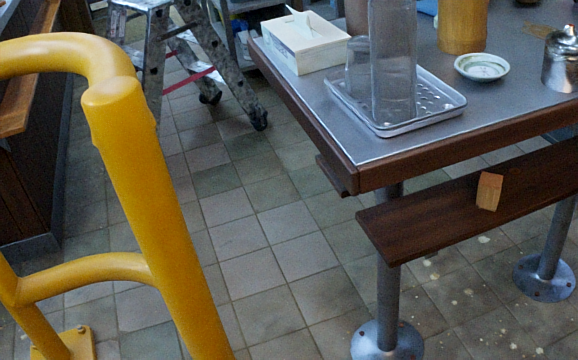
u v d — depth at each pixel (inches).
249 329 62.55
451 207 40.46
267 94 111.56
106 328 64.69
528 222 71.09
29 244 75.35
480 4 33.56
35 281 51.10
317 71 36.20
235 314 64.81
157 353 60.79
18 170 68.29
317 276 68.38
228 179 88.27
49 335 55.41
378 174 27.05
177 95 116.81
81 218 84.26
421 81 32.77
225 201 83.52
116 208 85.39
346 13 37.19
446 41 35.84
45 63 36.58
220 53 87.43
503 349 55.26
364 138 28.69
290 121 101.41
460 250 68.75
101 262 52.48
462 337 57.54
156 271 30.15
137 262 51.85
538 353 53.95
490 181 38.58
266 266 70.94
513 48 36.25
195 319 33.08
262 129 99.26
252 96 96.50
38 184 76.15
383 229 39.46
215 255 73.91
